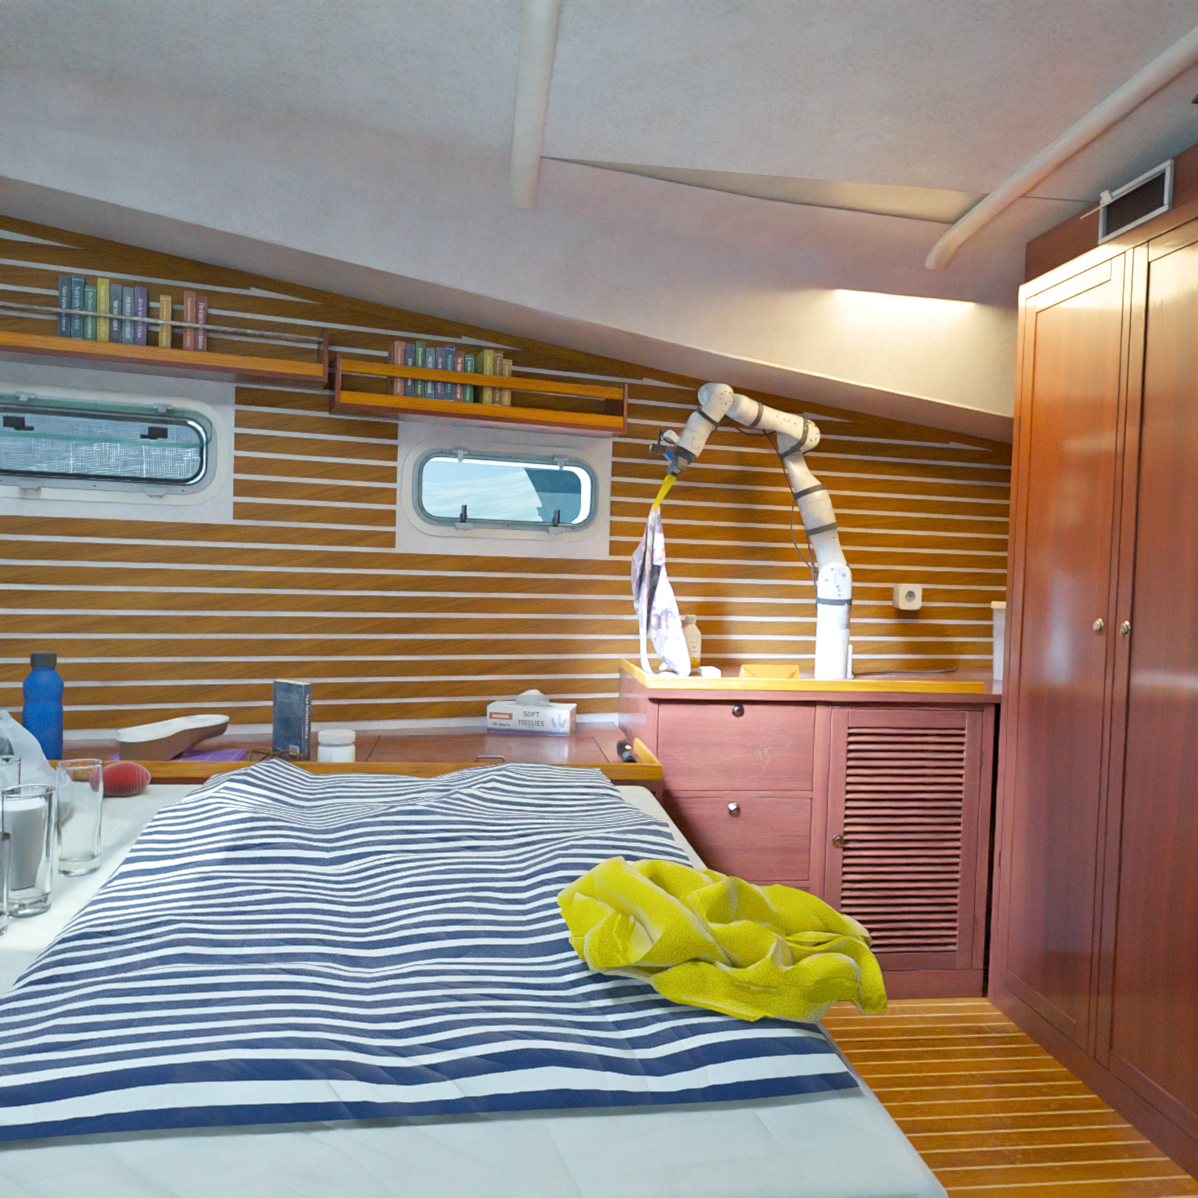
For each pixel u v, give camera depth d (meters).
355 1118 0.786
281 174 2.104
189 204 2.087
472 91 1.861
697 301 2.511
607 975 0.996
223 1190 0.704
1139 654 1.993
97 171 2.011
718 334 2.575
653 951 0.935
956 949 2.535
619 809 1.636
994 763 3.237
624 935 0.964
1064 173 2.136
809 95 1.845
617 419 2.701
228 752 2.236
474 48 1.718
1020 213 2.342
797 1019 0.887
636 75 1.792
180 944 1.041
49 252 2.290
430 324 2.628
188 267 2.397
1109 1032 2.048
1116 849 2.041
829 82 1.799
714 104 1.887
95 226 2.232
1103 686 2.097
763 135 2.002
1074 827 2.193
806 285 2.550
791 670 2.600
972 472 3.232
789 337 2.619
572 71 1.784
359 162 2.118
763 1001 0.908
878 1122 0.818
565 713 2.609
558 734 2.614
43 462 2.326
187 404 2.414
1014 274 2.632
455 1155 0.754
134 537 2.383
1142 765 1.976
